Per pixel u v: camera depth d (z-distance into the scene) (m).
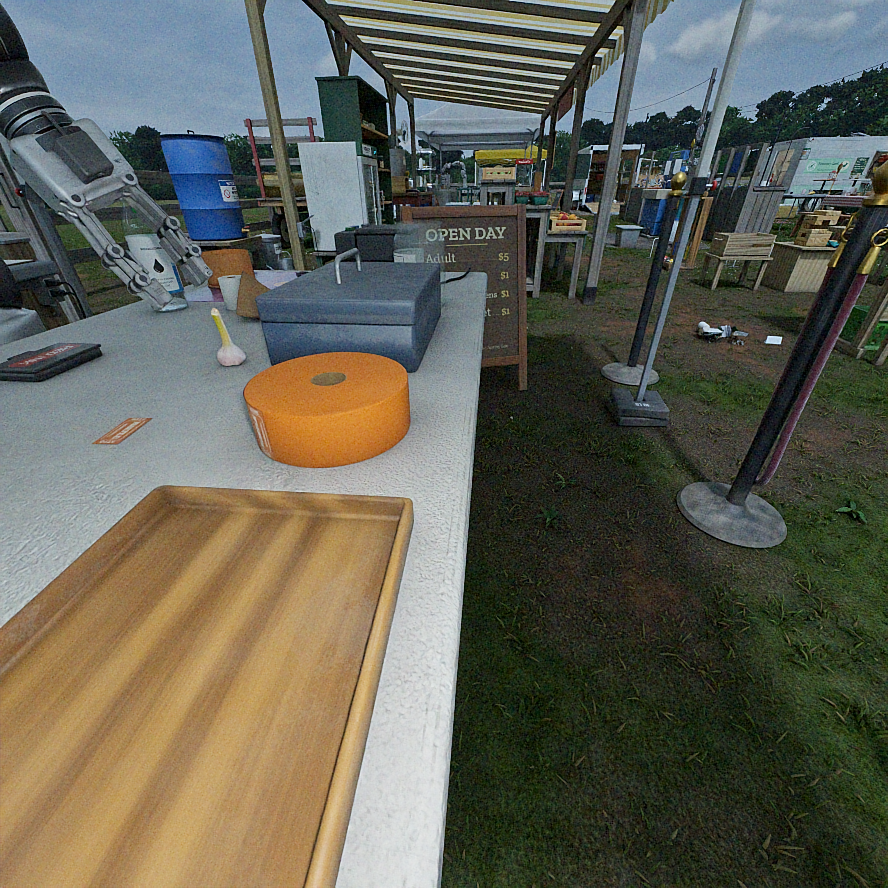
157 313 0.788
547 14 3.752
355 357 0.430
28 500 0.314
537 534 1.292
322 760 0.165
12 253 1.514
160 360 0.571
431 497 0.314
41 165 0.400
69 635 0.212
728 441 1.756
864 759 0.782
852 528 1.307
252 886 0.135
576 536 1.287
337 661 0.199
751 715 0.849
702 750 0.797
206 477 0.338
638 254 6.546
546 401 2.096
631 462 1.617
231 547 0.263
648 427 1.863
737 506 1.313
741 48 1.245
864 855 0.671
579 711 0.858
